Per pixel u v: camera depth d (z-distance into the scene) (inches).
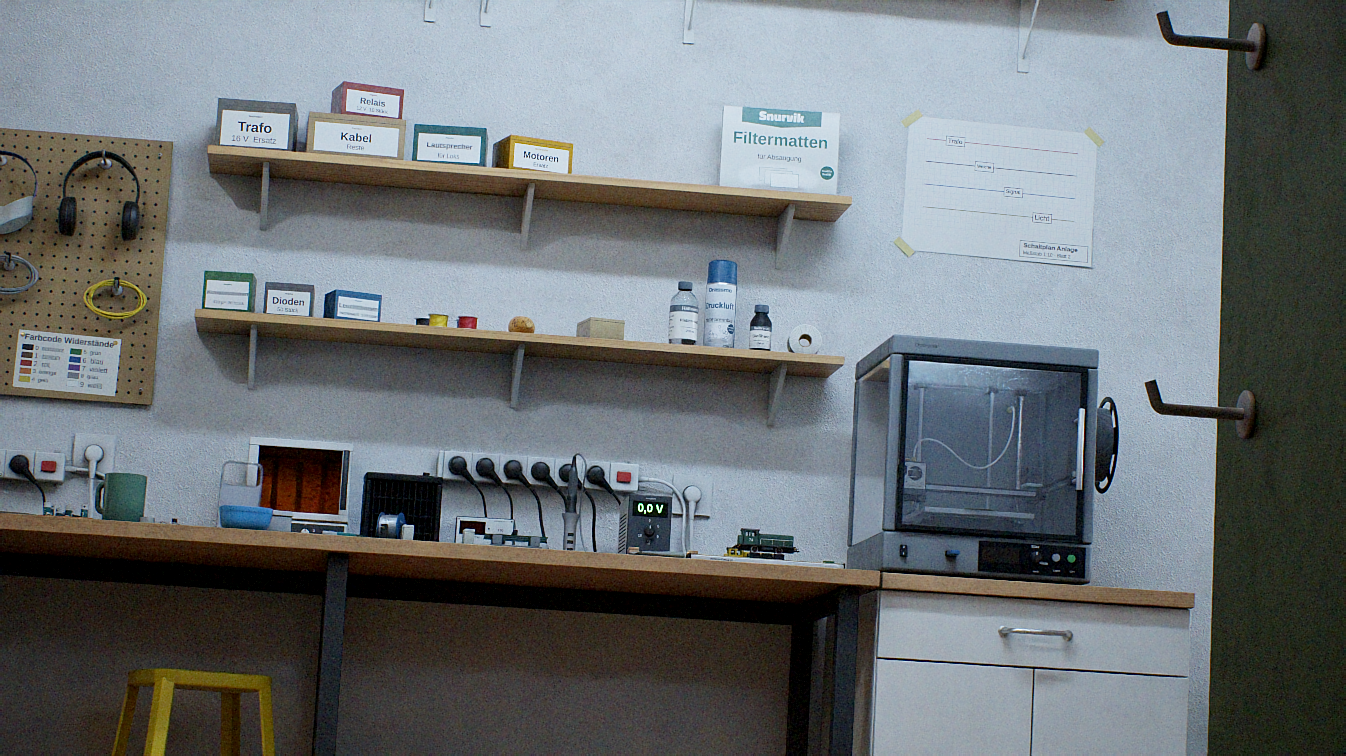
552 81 257.53
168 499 248.69
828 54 260.87
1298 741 49.87
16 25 252.52
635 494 243.24
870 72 261.11
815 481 255.58
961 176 260.72
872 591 234.07
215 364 250.68
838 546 255.06
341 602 225.72
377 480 243.37
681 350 247.60
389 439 251.61
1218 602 54.76
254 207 252.89
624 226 256.57
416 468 251.56
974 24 262.87
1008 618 232.06
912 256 259.32
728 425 255.32
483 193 254.82
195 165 252.76
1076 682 232.03
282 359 251.43
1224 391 55.33
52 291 249.05
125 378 248.83
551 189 251.69
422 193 254.81
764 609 250.20
